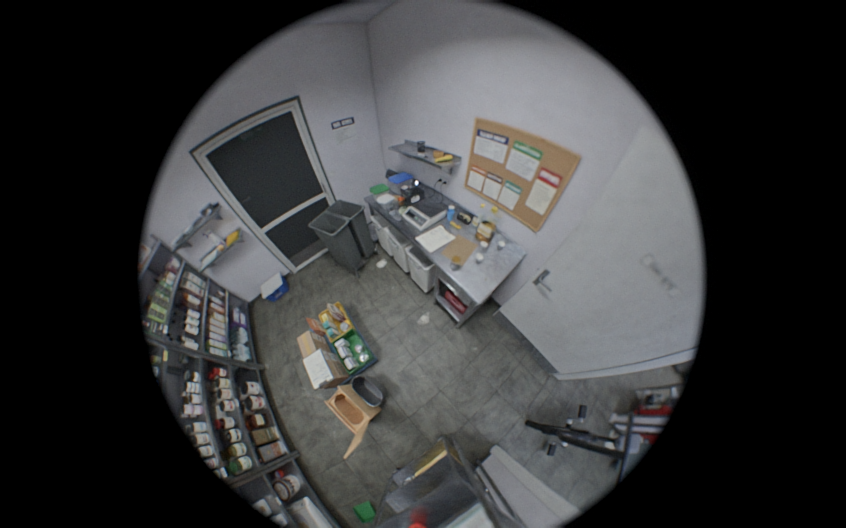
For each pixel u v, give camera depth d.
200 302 0.999
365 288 2.191
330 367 1.250
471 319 1.953
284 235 1.852
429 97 0.990
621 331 0.653
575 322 0.977
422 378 1.604
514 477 0.669
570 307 0.971
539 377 1.524
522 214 1.089
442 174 1.507
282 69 0.623
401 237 2.096
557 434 0.806
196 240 0.965
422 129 1.295
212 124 0.534
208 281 1.211
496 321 1.928
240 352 1.286
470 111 0.869
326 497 0.802
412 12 0.426
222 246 1.156
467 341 1.811
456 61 0.632
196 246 0.991
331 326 1.585
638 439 0.422
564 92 0.407
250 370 1.342
